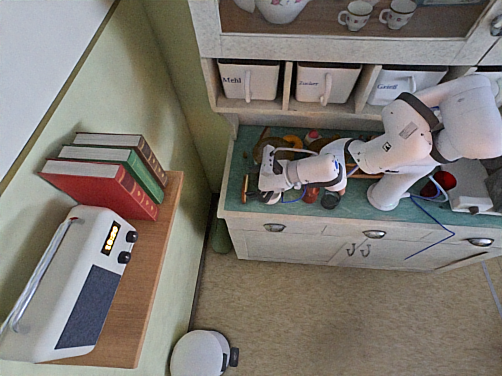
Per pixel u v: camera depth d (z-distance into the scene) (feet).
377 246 4.337
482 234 3.301
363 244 4.219
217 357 4.064
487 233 3.276
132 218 2.166
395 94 2.427
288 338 5.237
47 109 1.699
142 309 1.858
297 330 5.301
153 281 1.947
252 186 3.628
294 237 4.173
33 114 1.608
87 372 2.259
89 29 2.030
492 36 1.752
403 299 5.547
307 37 1.928
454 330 5.275
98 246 1.609
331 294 5.615
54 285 1.458
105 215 1.670
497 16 1.728
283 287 5.698
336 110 2.556
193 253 5.186
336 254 4.842
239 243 4.694
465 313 5.416
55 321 1.385
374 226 3.351
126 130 2.586
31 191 1.618
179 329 4.598
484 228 3.305
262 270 5.877
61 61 1.789
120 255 1.812
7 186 1.475
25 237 1.601
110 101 2.311
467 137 1.713
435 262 4.895
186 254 4.744
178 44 3.134
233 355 4.992
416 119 1.809
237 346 5.185
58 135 1.786
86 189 1.742
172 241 4.014
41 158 1.670
